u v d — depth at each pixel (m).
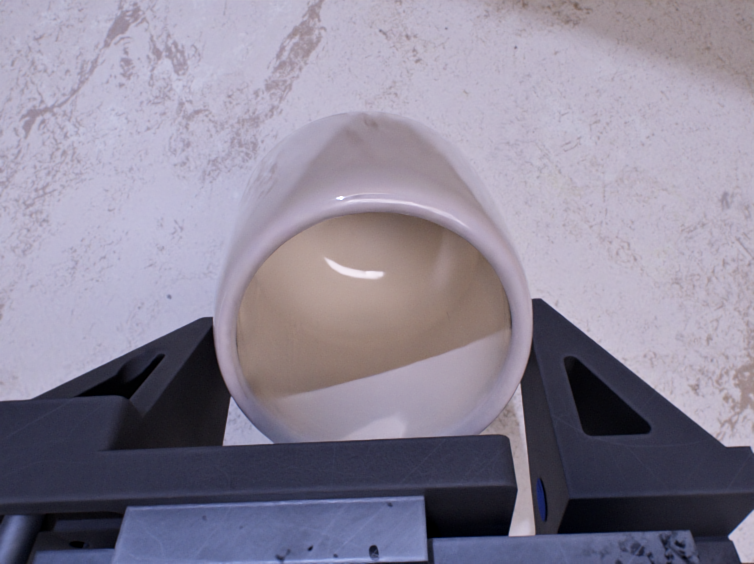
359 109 0.305
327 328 0.177
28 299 0.275
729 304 0.296
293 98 0.304
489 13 0.321
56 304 0.275
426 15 0.319
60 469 0.082
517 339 0.110
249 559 0.074
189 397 0.114
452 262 0.176
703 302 0.295
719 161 0.312
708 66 0.323
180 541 0.076
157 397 0.101
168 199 0.289
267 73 0.306
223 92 0.302
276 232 0.100
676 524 0.106
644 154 0.310
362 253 0.186
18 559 0.080
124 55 0.303
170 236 0.285
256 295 0.156
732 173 0.311
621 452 0.103
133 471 0.081
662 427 0.105
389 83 0.309
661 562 0.075
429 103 0.308
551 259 0.295
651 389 0.111
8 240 0.280
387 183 0.101
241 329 0.128
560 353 0.119
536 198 0.301
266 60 0.307
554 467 0.108
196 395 0.118
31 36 0.302
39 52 0.300
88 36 0.304
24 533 0.082
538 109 0.311
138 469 0.081
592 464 0.102
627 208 0.303
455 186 0.109
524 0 0.324
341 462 0.079
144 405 0.098
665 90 0.318
